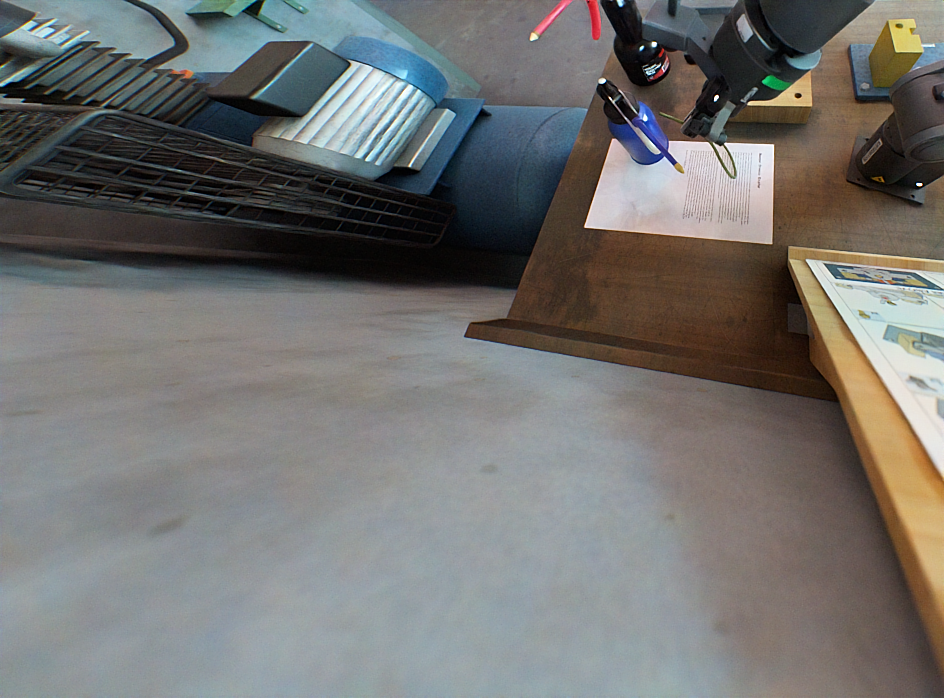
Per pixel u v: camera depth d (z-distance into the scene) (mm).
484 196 647
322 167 459
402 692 56
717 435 164
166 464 101
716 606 77
